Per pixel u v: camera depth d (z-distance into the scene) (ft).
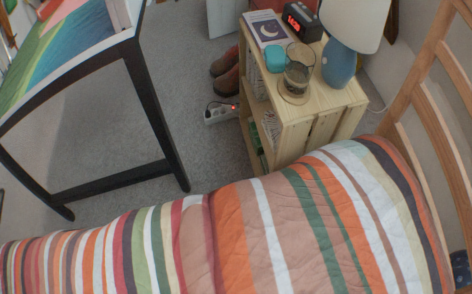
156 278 1.028
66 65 1.074
